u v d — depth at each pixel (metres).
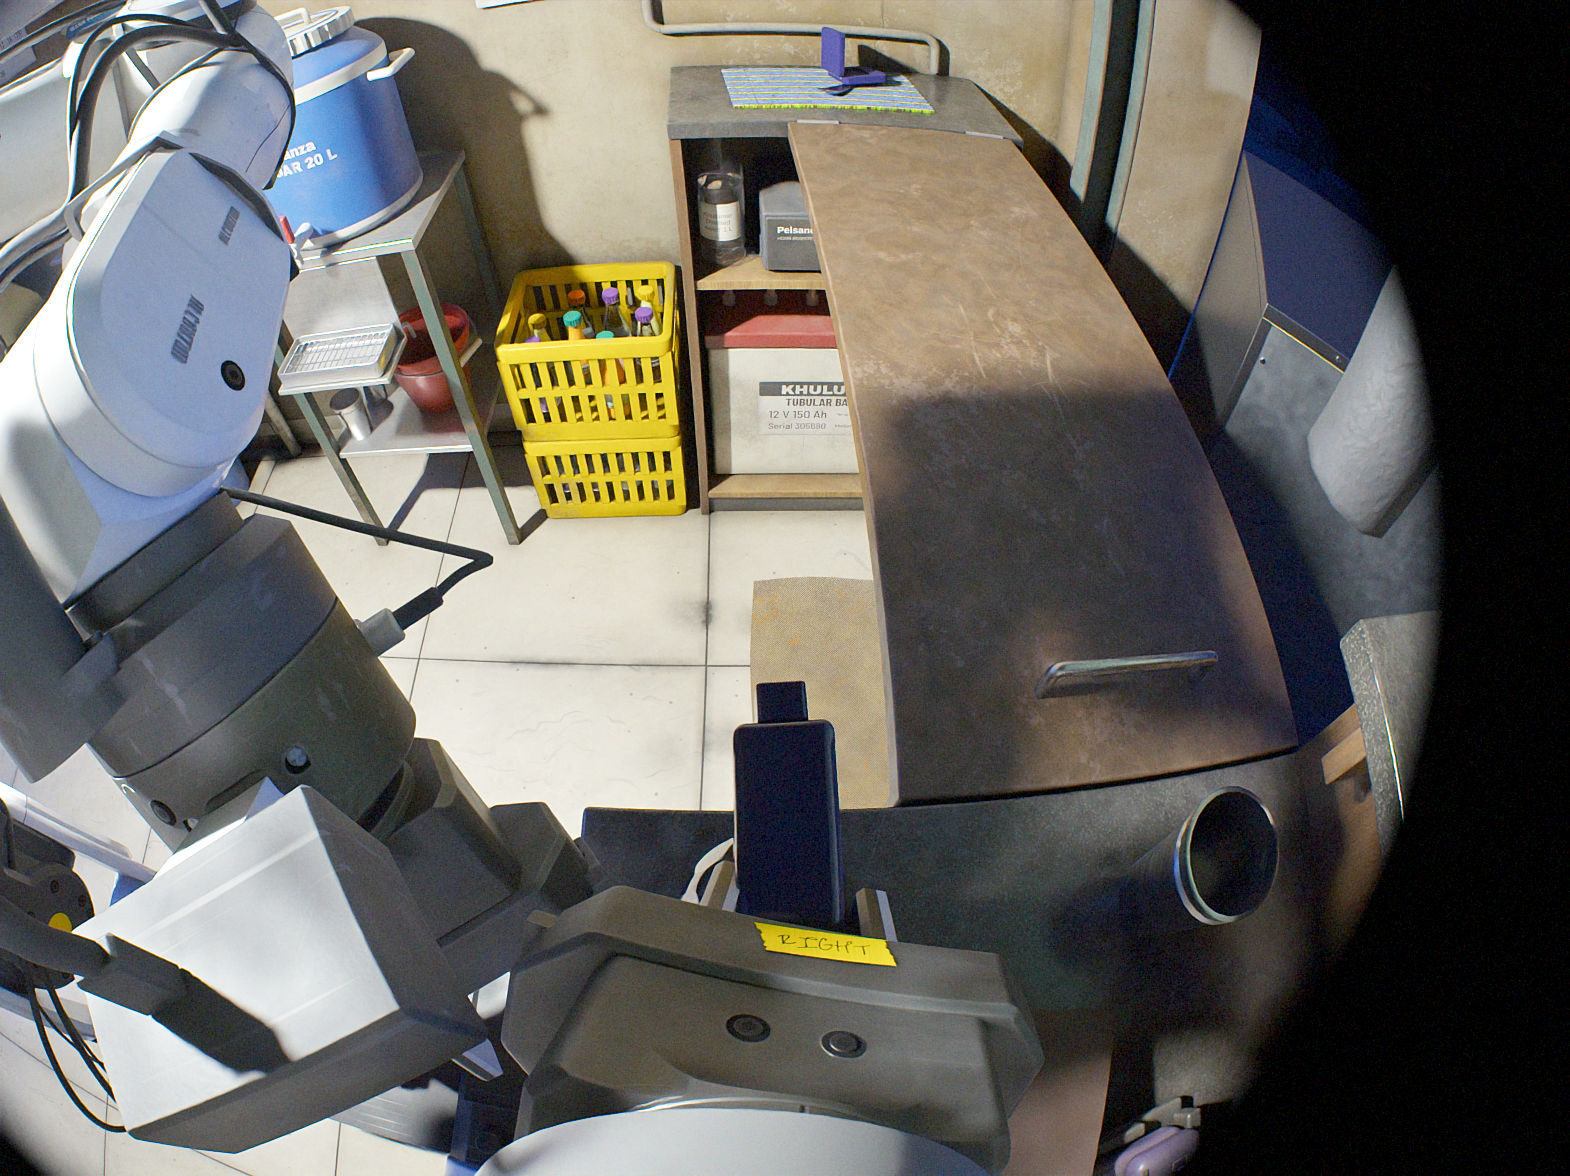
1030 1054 0.112
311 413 1.439
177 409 0.142
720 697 1.463
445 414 1.566
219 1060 0.085
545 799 1.388
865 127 0.925
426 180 1.230
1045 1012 0.302
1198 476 0.513
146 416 0.135
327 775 0.172
